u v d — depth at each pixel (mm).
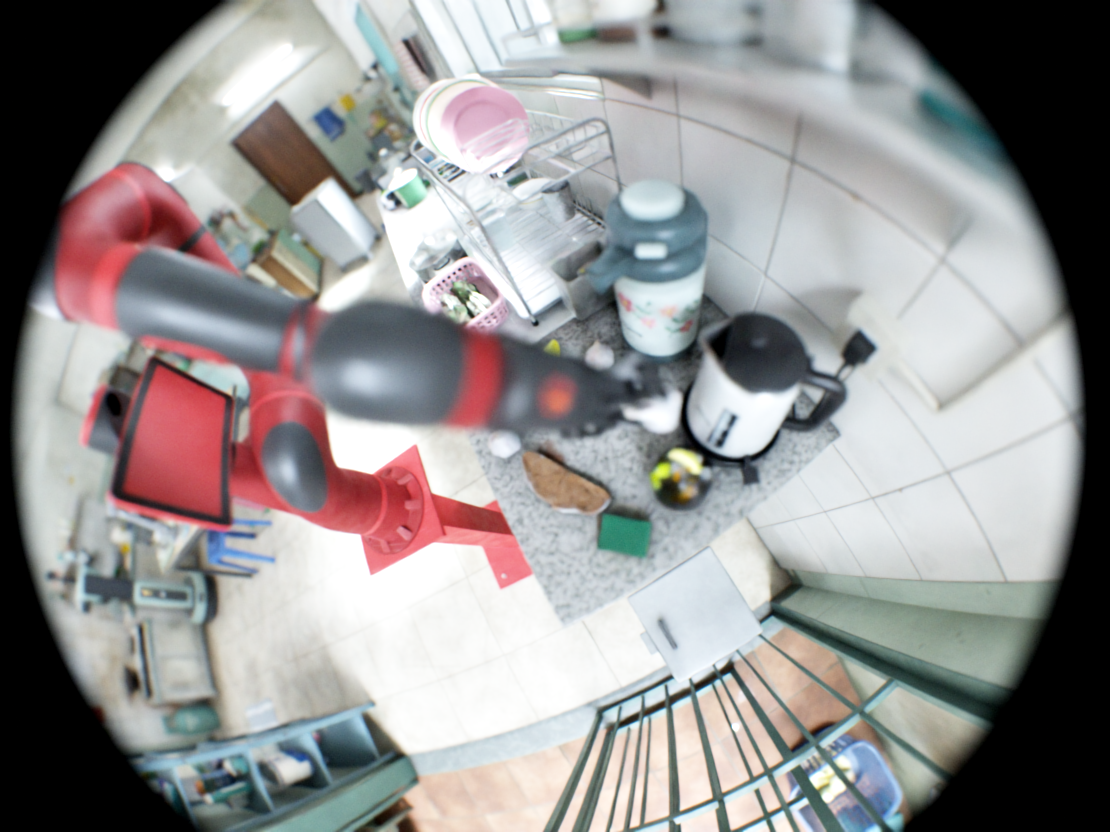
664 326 492
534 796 935
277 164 2980
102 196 100
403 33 778
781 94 100
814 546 713
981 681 124
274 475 375
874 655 387
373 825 950
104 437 172
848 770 561
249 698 1520
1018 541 138
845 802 477
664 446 545
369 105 2992
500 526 1140
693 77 135
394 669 1343
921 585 342
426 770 1082
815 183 243
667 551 484
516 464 618
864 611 500
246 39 1325
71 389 1368
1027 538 125
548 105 574
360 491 545
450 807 974
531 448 621
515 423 216
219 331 200
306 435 404
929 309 197
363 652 1423
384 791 870
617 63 171
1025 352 100
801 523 737
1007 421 142
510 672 1204
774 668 904
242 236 2502
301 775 719
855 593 588
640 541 481
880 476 382
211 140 2068
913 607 365
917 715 363
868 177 180
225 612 1903
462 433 1711
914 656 269
